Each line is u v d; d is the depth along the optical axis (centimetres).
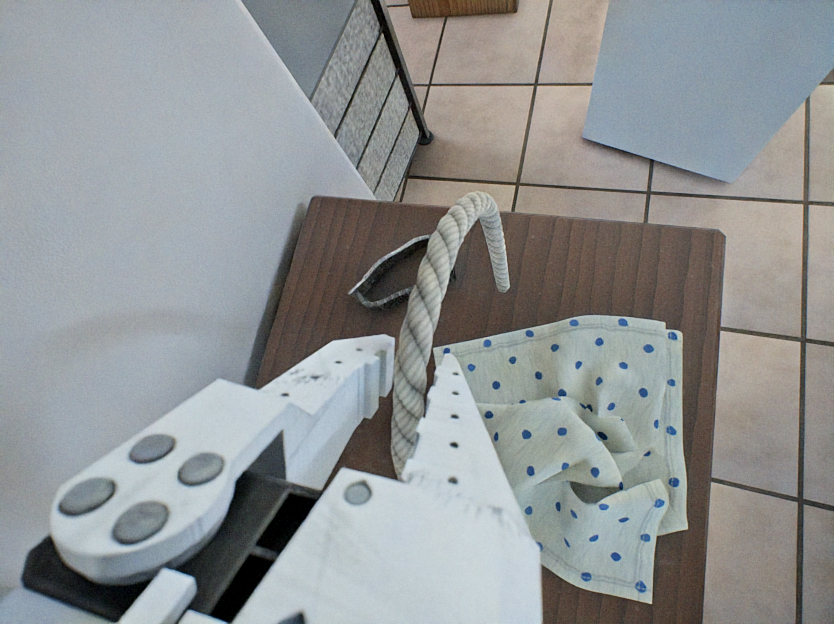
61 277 21.4
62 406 22.3
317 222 37.9
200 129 28.1
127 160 23.7
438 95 136.3
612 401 27.4
